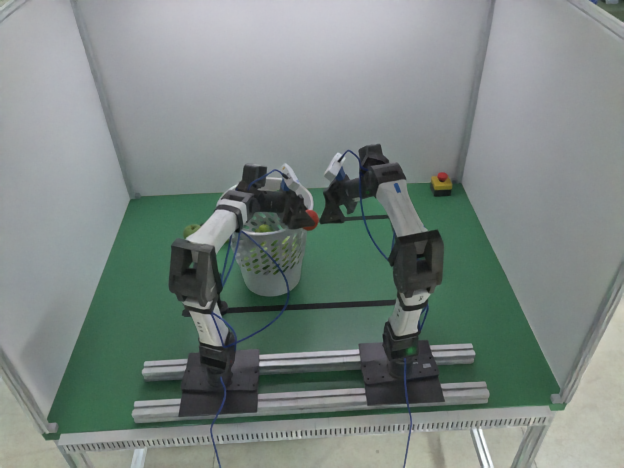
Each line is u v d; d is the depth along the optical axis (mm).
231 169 2095
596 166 1189
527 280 1581
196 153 2042
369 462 2180
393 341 1304
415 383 1378
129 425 1358
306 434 1362
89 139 1755
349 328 1587
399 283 1140
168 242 1922
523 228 1590
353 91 1913
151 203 2114
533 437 1495
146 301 1696
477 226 1948
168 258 1854
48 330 1411
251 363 1441
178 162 2064
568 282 1339
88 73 1777
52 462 2219
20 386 1226
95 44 1766
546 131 1416
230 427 1349
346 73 1869
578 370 1287
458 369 1464
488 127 1836
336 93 1915
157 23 1733
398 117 1987
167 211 2069
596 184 1192
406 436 2265
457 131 2037
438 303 1657
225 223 1191
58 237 1495
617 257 1128
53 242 1464
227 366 1322
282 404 1347
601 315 1164
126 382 1460
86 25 1727
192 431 1344
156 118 1943
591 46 1187
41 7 1470
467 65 1873
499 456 2188
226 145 2027
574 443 2225
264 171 1342
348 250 1863
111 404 1407
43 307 1391
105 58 1796
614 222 1132
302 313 1639
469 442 2237
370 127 2008
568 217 1322
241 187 1318
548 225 1430
